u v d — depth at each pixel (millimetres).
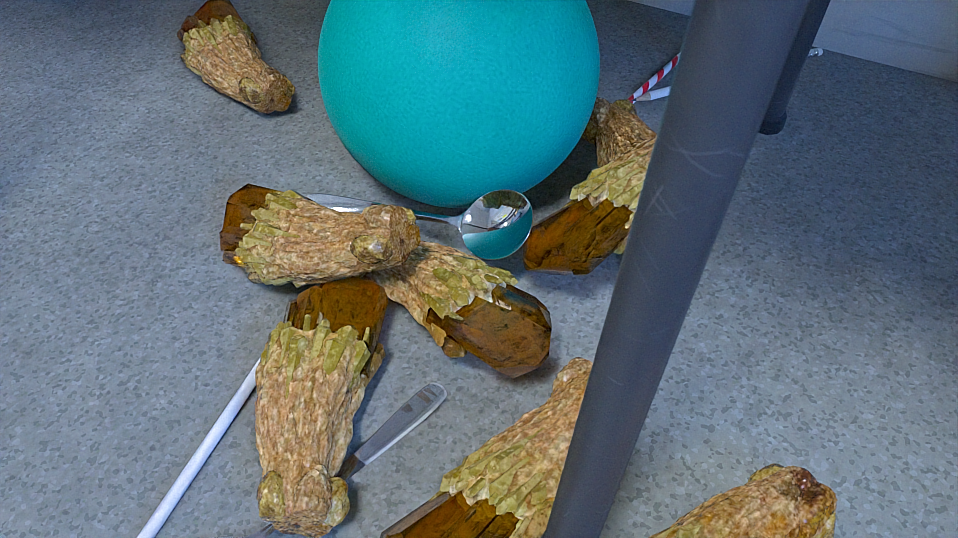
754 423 435
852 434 430
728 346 472
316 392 403
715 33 163
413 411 437
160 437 431
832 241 534
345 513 380
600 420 263
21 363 466
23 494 408
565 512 311
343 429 409
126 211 558
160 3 766
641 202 204
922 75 673
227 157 600
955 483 409
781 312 490
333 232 445
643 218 205
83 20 744
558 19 453
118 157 600
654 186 196
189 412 442
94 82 671
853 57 693
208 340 477
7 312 493
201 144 611
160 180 581
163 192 572
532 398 447
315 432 392
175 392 451
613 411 256
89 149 607
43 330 483
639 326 226
